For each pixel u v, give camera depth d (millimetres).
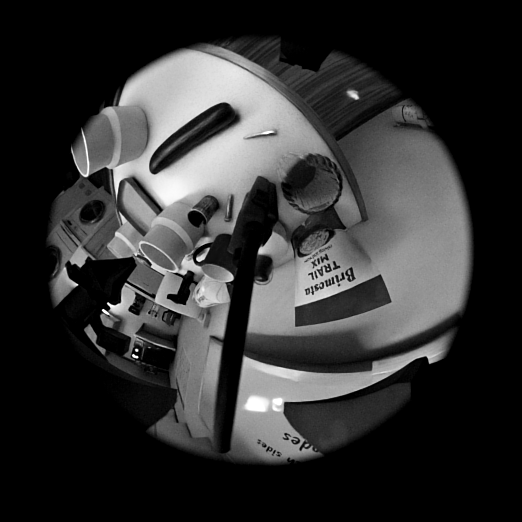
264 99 75
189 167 154
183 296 391
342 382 58
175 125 92
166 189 183
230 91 64
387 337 73
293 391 108
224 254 229
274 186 161
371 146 218
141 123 61
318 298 139
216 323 482
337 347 124
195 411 171
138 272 881
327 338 147
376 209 172
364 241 178
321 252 154
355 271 105
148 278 950
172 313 1179
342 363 97
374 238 161
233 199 204
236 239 105
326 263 140
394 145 128
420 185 75
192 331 716
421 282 62
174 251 177
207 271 254
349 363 88
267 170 159
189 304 469
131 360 521
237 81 52
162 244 156
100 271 70
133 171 135
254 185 126
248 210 87
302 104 71
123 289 925
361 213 177
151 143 103
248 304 51
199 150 133
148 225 264
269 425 66
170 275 473
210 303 370
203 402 188
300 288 170
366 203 200
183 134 87
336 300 117
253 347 253
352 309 95
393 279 105
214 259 215
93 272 53
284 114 90
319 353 139
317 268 151
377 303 73
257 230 81
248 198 100
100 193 593
